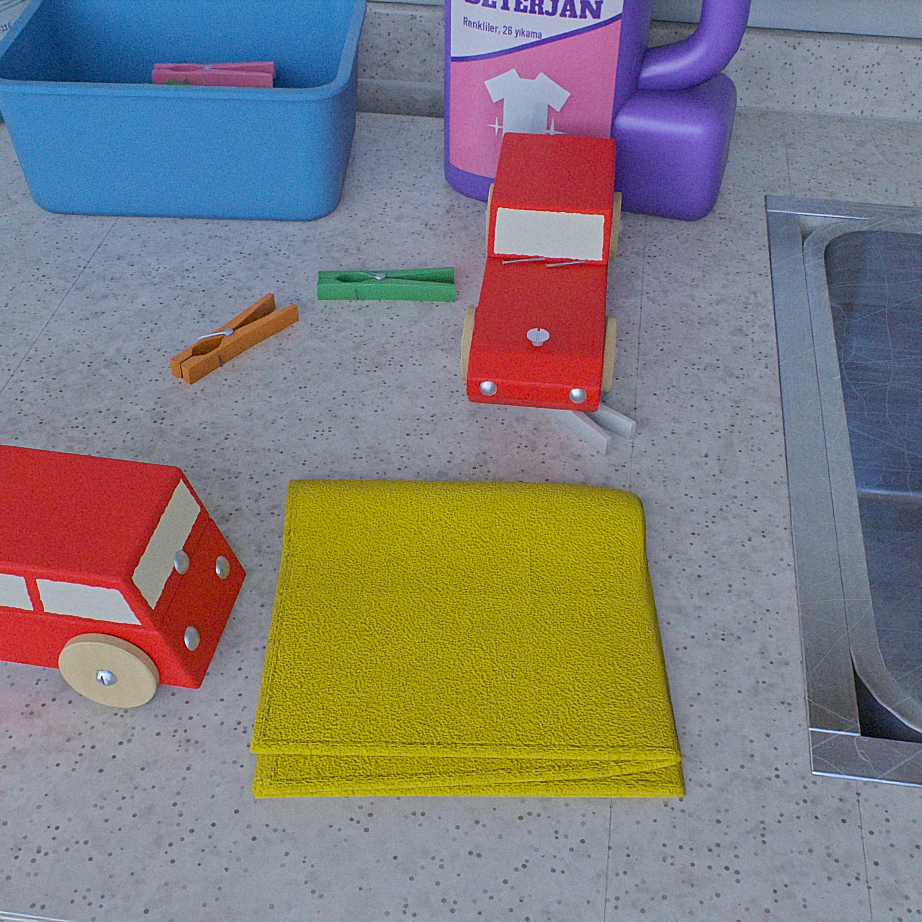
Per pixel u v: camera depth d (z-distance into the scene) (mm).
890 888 413
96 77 799
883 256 734
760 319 656
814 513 544
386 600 490
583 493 523
